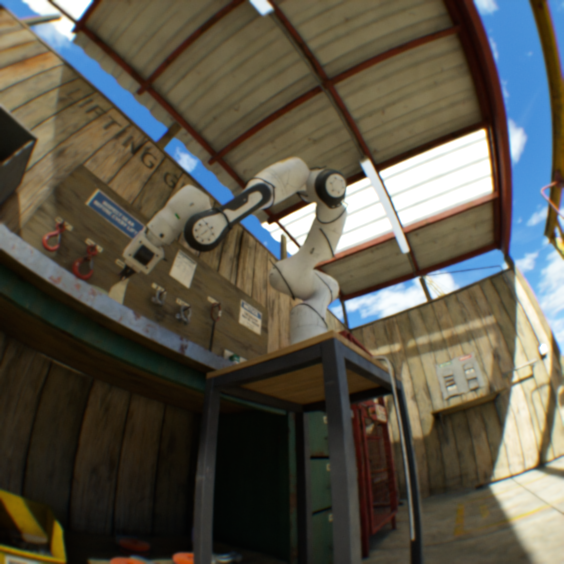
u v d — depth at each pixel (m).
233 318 1.765
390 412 2.973
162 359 0.624
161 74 1.840
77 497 0.592
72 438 0.702
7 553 0.130
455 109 1.929
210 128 2.324
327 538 0.759
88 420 0.790
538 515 0.608
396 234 3.018
